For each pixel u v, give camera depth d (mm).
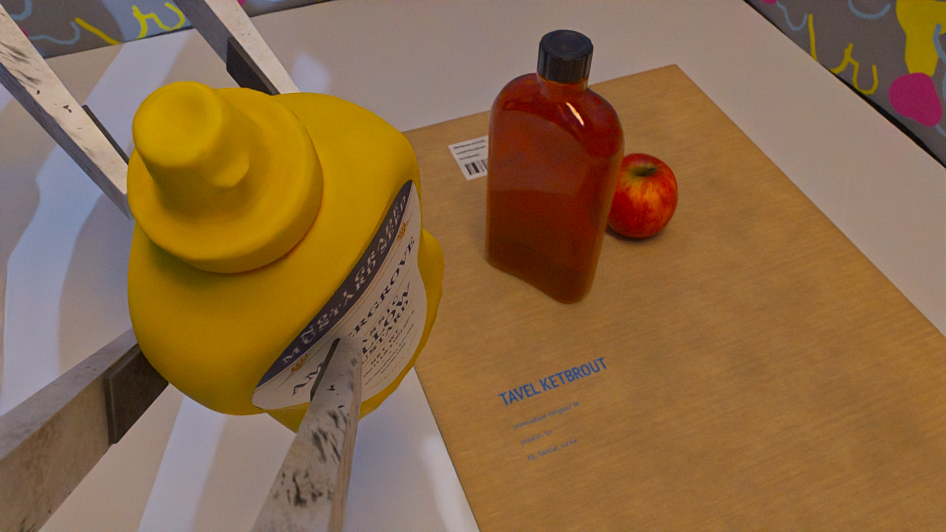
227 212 141
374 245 182
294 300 160
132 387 183
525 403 492
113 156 209
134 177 147
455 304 548
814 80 742
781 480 457
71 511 447
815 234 595
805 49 774
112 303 553
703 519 440
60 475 155
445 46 780
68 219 611
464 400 494
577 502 447
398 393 502
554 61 401
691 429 480
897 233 602
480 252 582
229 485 458
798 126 693
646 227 561
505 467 462
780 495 450
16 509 139
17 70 208
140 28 784
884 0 670
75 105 211
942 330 537
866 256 585
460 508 449
